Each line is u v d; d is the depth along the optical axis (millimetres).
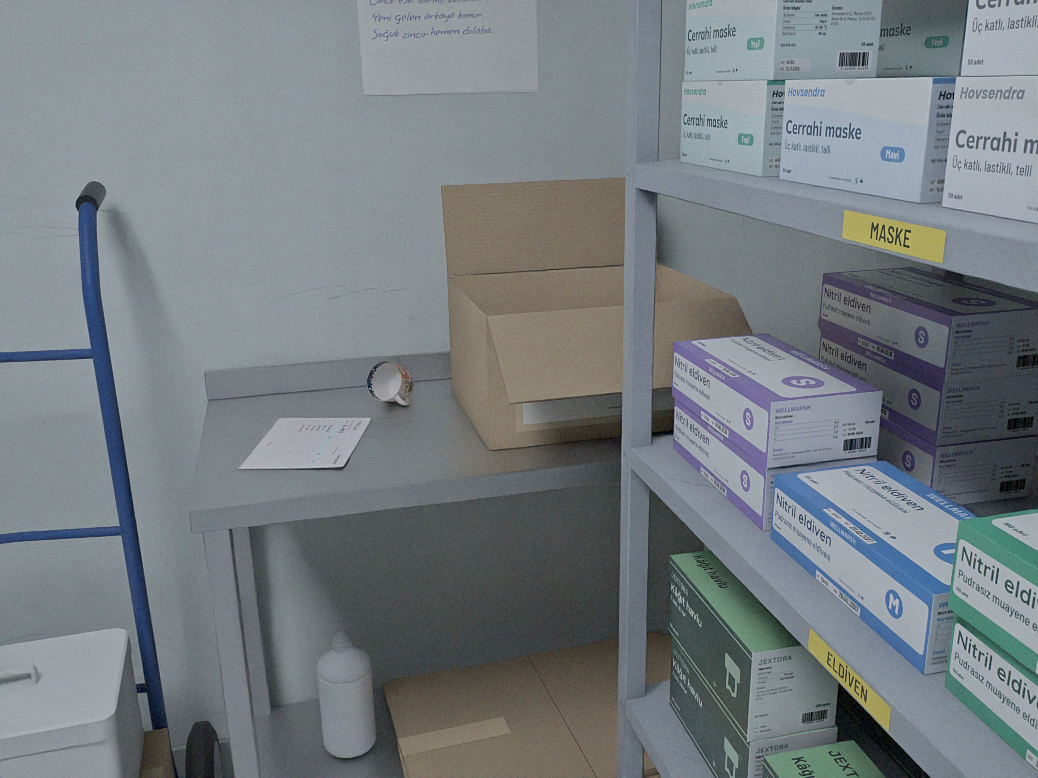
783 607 828
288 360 1679
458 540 1863
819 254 1571
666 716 1243
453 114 1627
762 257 1757
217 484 1288
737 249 1831
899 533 787
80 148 1501
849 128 746
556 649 1992
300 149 1582
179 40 1492
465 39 1596
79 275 1554
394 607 1870
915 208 653
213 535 1243
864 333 1071
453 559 1872
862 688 718
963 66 621
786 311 1691
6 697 1347
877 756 1162
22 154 1483
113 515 1681
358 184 1622
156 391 1638
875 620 768
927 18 932
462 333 1508
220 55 1512
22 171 1490
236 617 1284
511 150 1669
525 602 1941
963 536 652
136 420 1644
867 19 859
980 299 993
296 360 1682
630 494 1188
